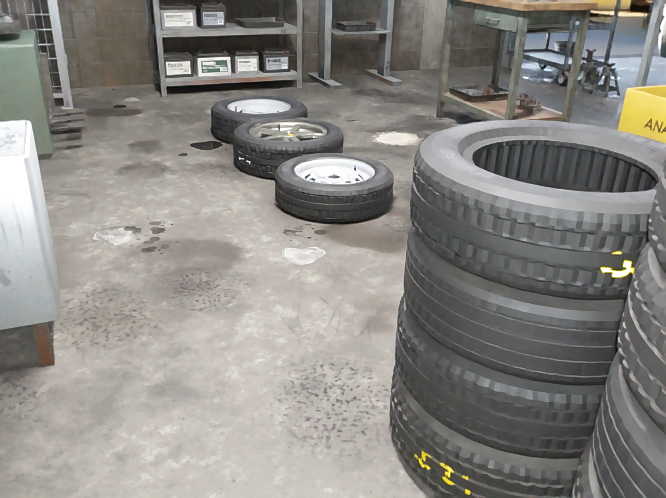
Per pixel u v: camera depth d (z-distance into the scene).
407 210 3.088
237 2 5.536
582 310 1.169
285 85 5.639
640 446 0.873
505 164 1.672
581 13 3.824
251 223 2.902
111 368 1.909
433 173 1.269
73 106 4.772
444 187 1.226
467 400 1.337
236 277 2.438
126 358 1.956
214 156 3.771
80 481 1.513
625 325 0.945
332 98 5.223
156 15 4.852
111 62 5.353
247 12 5.604
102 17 5.183
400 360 1.526
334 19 5.931
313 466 1.574
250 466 1.569
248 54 5.379
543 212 1.105
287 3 5.704
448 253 1.257
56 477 1.522
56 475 1.528
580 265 1.118
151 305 2.239
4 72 3.366
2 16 3.458
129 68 5.424
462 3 4.213
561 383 1.240
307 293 2.341
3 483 1.502
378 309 2.252
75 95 5.096
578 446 1.304
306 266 2.534
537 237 1.120
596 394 1.261
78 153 3.760
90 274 2.431
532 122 1.574
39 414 1.719
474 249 1.204
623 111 2.994
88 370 1.897
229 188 3.298
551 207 1.101
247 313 2.207
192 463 1.573
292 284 2.399
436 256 1.341
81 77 5.312
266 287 2.374
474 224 1.192
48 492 1.481
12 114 3.464
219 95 5.221
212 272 2.470
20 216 1.684
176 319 2.161
